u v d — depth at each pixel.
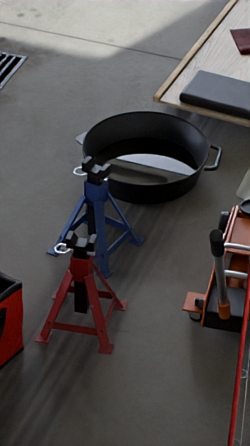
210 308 3.189
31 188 3.736
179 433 2.991
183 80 4.049
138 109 4.074
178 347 3.219
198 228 3.599
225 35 4.276
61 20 4.517
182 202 3.693
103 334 3.197
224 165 3.840
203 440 2.975
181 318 3.304
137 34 4.447
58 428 2.998
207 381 3.126
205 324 3.212
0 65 4.275
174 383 3.119
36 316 3.302
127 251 3.514
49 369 3.151
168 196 3.665
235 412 1.862
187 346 3.222
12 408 3.046
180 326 3.280
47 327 3.220
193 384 3.117
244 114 3.861
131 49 4.366
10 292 3.022
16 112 4.051
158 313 3.318
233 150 3.902
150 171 3.786
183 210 3.663
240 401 3.075
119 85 4.185
